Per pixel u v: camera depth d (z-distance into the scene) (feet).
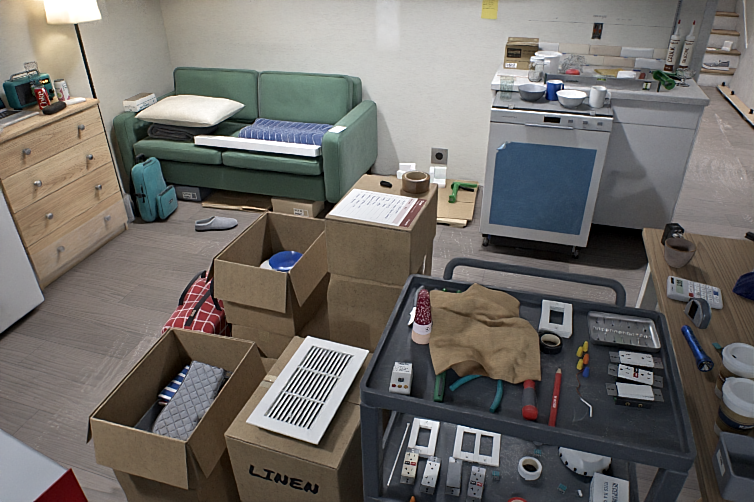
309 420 4.371
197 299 7.432
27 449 2.417
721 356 4.280
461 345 3.951
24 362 7.919
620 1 10.301
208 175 11.972
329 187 11.115
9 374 7.699
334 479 4.167
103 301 9.236
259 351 5.941
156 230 11.412
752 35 19.666
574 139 8.848
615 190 10.130
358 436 4.502
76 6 9.635
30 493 2.220
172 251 10.653
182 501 5.091
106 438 4.806
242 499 4.816
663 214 10.079
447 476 4.220
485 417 3.311
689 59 10.190
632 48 10.622
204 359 6.024
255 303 6.505
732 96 19.251
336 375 4.807
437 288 4.619
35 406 7.167
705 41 10.156
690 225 11.256
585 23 10.682
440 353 3.817
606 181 10.097
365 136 12.060
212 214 12.010
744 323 4.641
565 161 9.078
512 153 9.285
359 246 5.892
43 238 9.323
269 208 12.116
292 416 4.400
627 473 4.307
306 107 12.330
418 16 11.578
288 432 4.238
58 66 10.643
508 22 11.105
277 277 6.322
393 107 12.786
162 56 13.592
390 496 4.188
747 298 4.922
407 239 5.641
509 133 9.124
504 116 9.002
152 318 8.814
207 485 5.095
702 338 4.485
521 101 9.280
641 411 3.405
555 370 3.744
